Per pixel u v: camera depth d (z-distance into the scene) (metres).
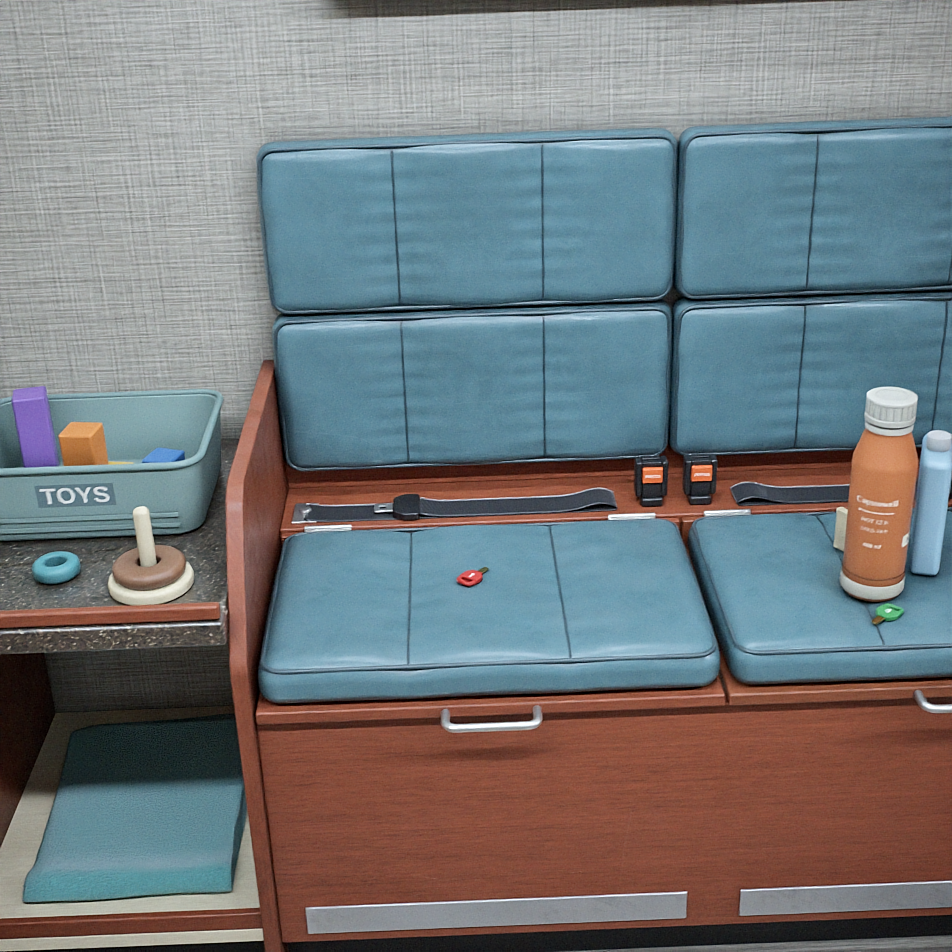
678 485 1.898
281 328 1.791
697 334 1.801
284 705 1.541
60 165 1.741
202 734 1.999
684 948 1.757
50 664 2.060
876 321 1.798
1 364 1.854
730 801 1.613
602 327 1.793
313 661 1.519
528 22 1.679
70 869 1.739
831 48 1.702
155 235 1.783
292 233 1.733
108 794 1.887
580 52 1.697
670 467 1.925
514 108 1.723
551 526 1.789
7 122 1.716
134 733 2.005
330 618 1.588
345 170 1.699
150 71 1.694
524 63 1.700
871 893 1.676
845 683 1.546
